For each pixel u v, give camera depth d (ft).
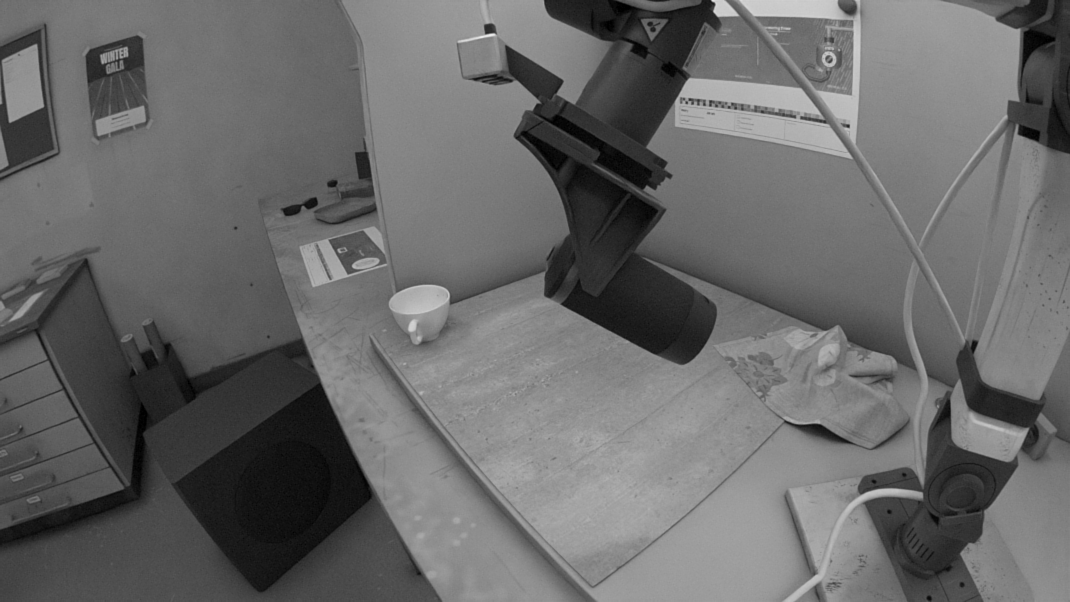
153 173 5.043
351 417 1.827
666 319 1.068
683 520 1.233
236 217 6.099
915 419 0.885
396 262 2.289
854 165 1.740
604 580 1.073
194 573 3.345
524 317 2.384
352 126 6.831
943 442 0.742
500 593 1.116
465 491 1.480
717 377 1.841
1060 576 0.595
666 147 2.608
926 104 1.374
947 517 0.697
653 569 1.090
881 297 1.791
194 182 5.511
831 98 1.722
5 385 2.577
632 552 1.143
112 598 2.665
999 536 0.817
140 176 4.917
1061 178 0.434
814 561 0.982
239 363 6.694
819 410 1.559
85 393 3.585
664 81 0.902
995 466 0.629
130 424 4.675
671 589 1.024
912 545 0.841
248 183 6.070
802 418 1.552
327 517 4.117
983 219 1.299
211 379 6.418
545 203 2.745
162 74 4.666
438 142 2.222
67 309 3.658
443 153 2.258
